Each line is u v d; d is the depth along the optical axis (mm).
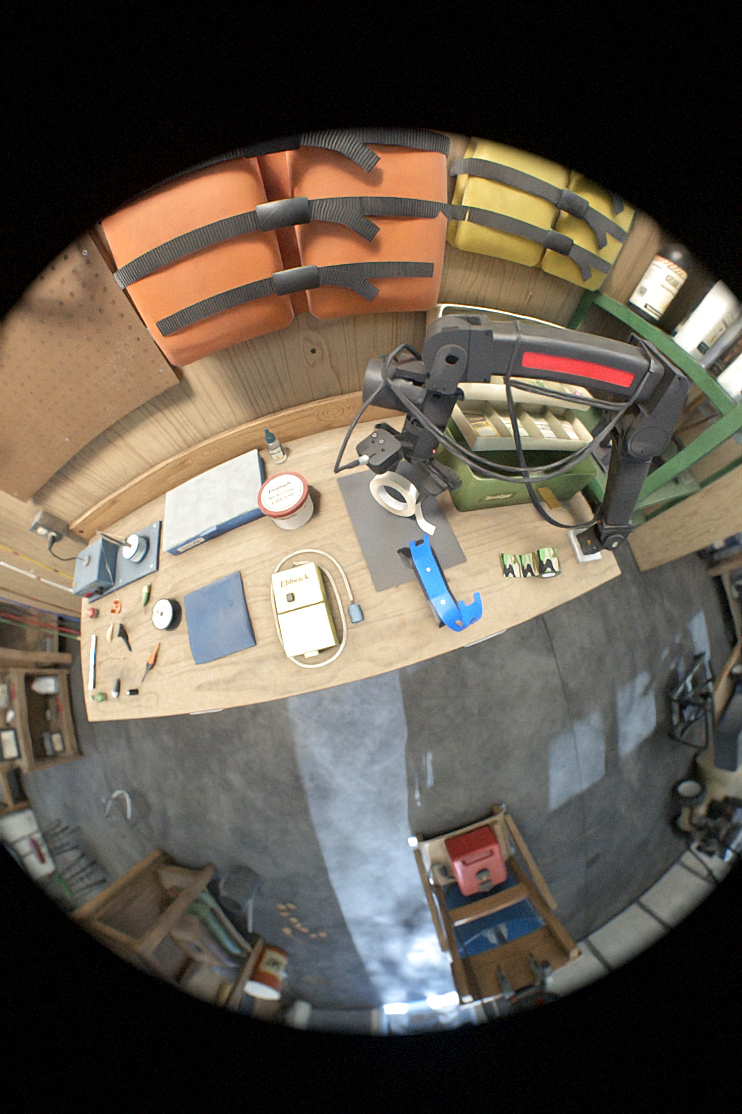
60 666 1167
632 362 103
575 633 1278
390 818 1008
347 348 370
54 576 531
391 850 938
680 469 247
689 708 883
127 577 444
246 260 123
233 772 1068
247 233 91
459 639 419
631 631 1262
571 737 1097
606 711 1122
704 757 776
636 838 742
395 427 557
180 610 431
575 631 1282
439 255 160
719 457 529
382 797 1050
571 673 1211
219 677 400
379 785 1072
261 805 1014
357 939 653
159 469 444
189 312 153
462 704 1193
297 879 847
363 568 456
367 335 350
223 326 196
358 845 950
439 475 328
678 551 1000
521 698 1188
